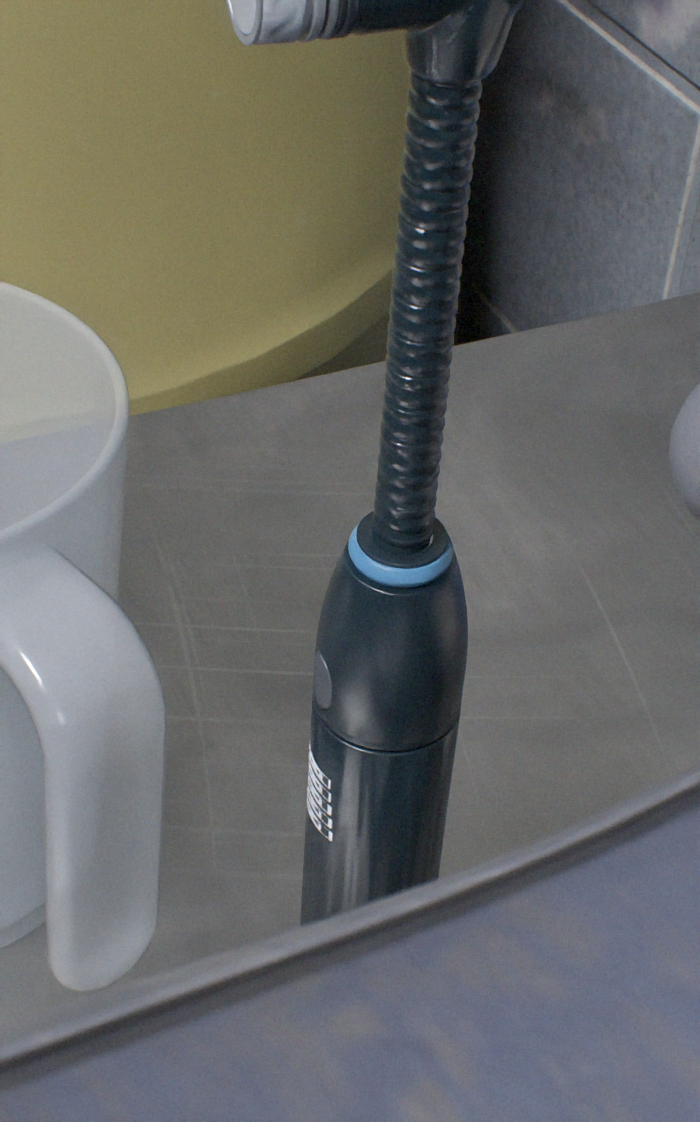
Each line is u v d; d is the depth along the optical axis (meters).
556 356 0.554
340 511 0.491
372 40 0.794
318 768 0.309
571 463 0.513
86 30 0.685
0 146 0.699
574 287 1.029
